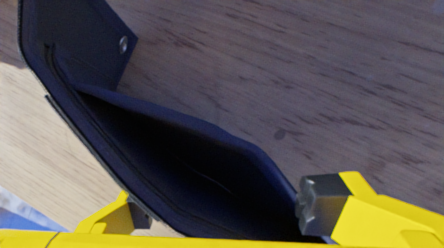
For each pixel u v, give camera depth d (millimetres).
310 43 135
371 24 124
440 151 130
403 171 139
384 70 128
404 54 123
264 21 139
